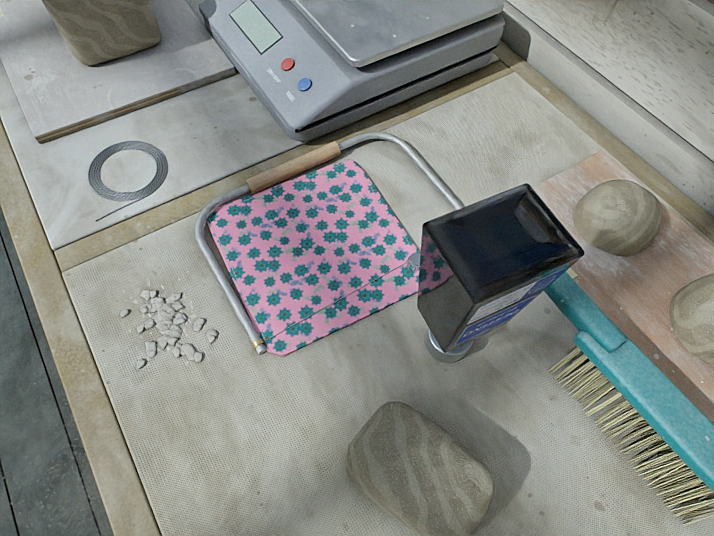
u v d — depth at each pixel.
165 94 0.570
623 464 0.388
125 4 0.543
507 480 0.379
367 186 0.517
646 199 0.454
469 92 0.605
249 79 0.565
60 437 1.128
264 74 0.545
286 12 0.564
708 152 0.499
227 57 0.601
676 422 0.346
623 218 0.449
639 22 0.498
